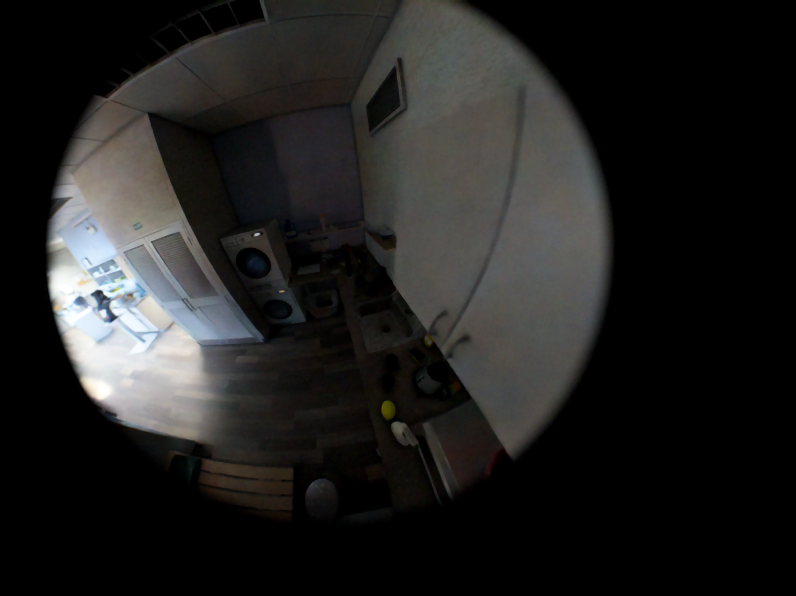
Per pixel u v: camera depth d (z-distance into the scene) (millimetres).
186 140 1023
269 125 1443
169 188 897
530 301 147
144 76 373
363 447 782
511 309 180
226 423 971
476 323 260
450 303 348
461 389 540
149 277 1231
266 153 1590
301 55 644
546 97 73
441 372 528
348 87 1099
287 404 1179
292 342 1911
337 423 986
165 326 2218
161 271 1228
